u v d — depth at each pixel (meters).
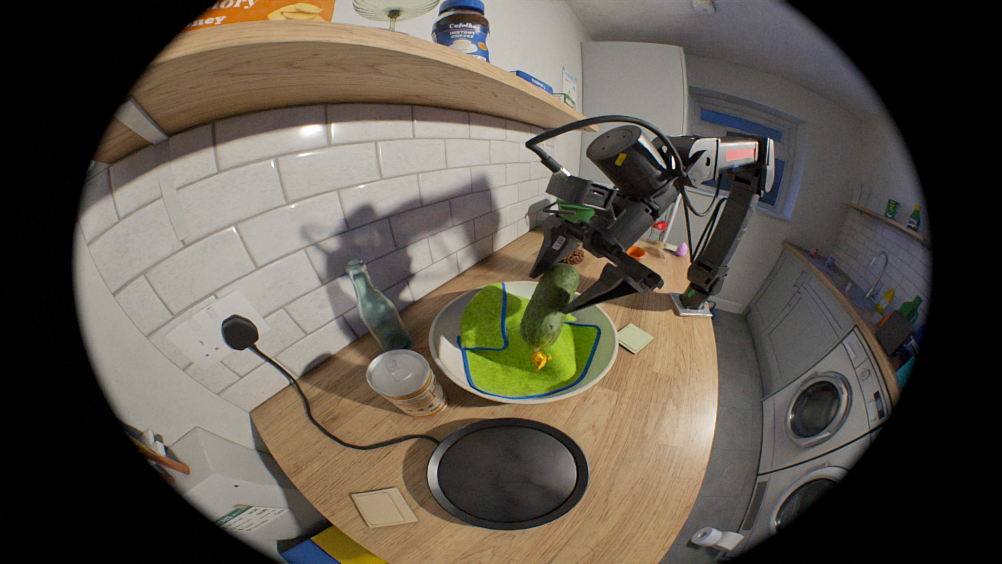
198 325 0.114
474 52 0.175
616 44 0.617
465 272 0.602
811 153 0.495
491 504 0.119
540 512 0.106
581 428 0.226
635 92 0.782
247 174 0.148
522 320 0.240
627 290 0.219
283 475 0.129
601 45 0.659
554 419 0.244
